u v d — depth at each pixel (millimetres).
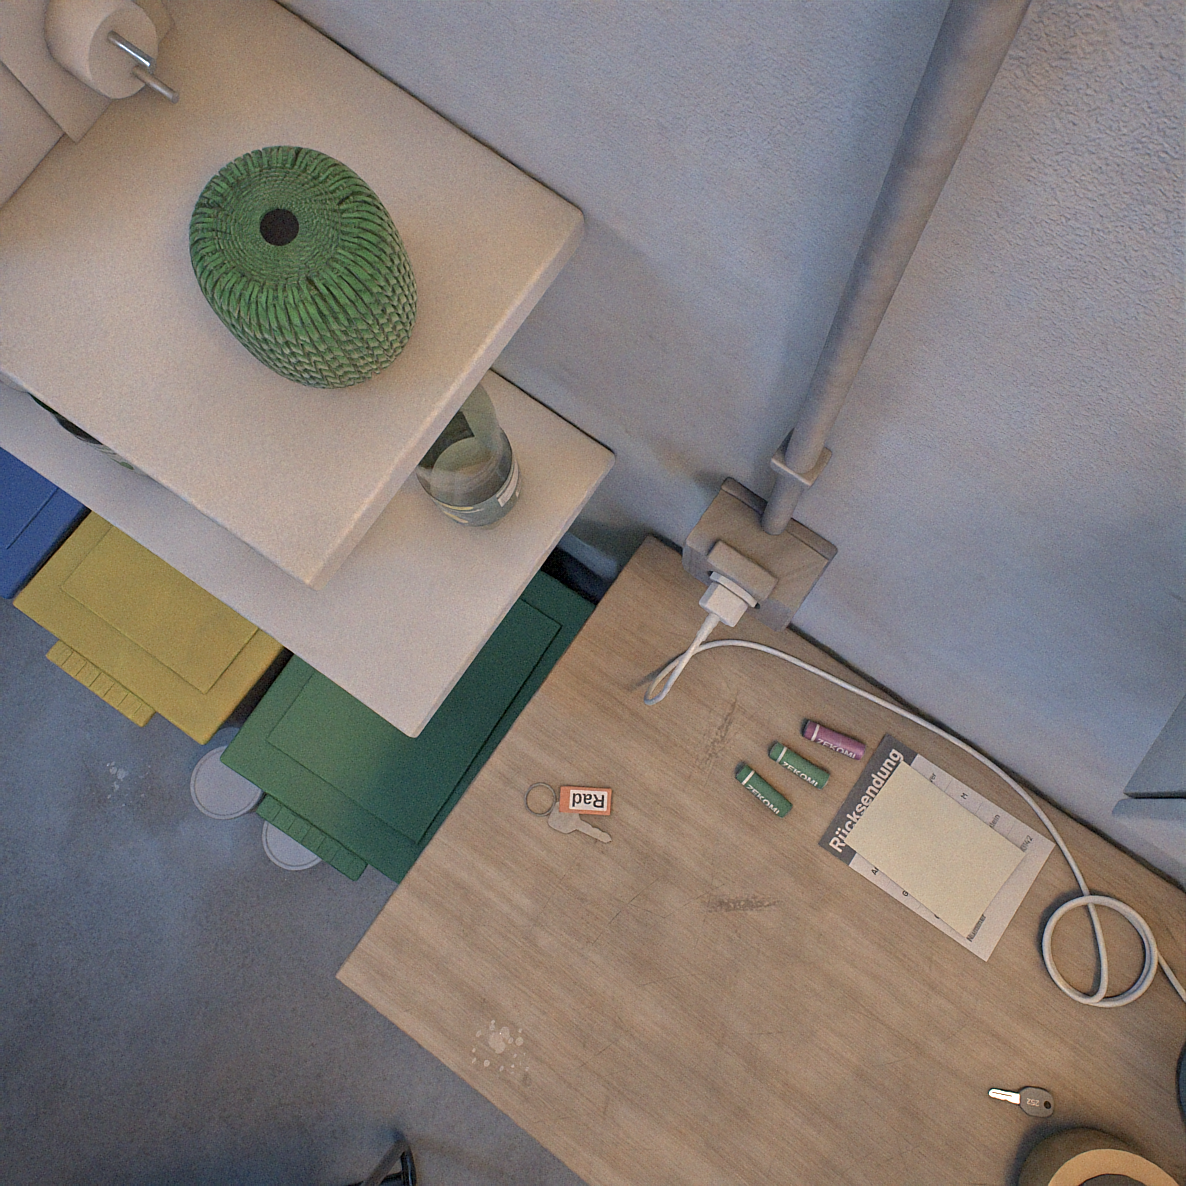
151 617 1306
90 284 488
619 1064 873
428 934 896
